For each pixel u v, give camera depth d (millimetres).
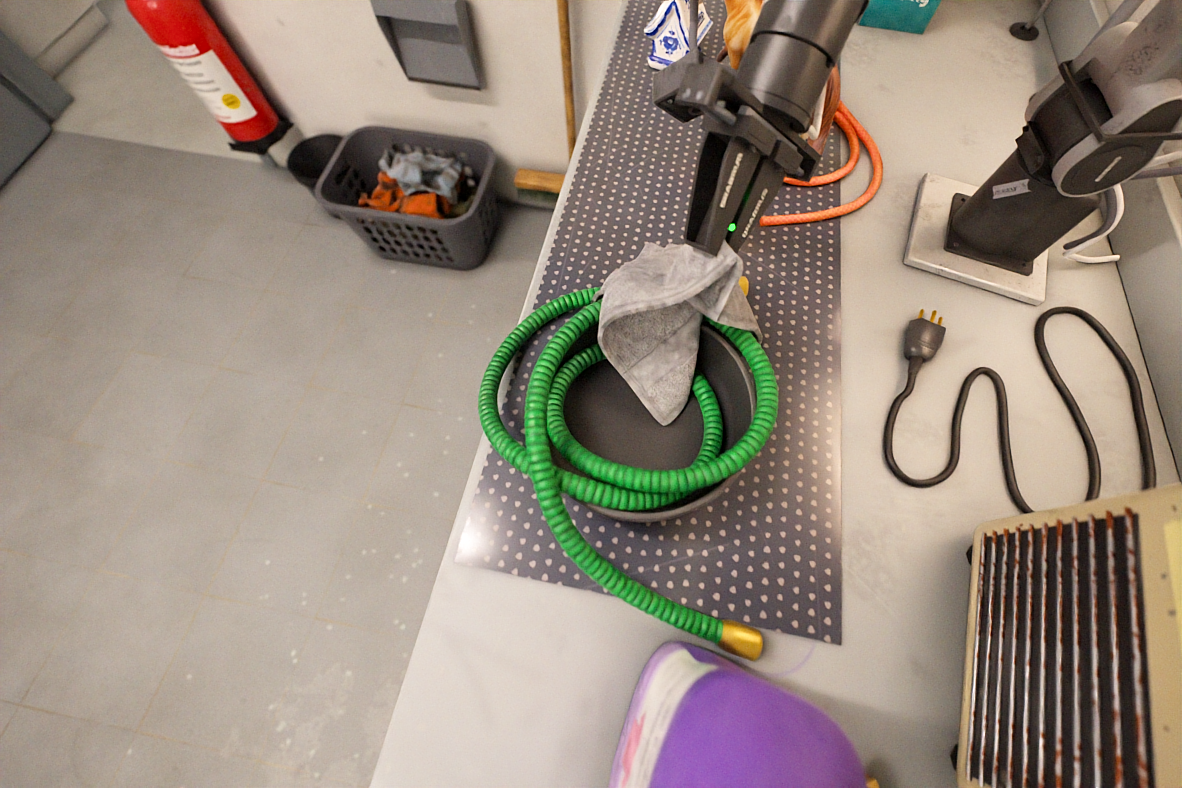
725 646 347
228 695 1113
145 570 1221
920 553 396
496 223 1668
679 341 404
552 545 393
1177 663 222
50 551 1238
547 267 508
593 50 1200
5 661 1137
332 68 1388
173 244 1647
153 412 1396
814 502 409
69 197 1729
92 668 1132
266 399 1416
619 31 677
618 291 371
